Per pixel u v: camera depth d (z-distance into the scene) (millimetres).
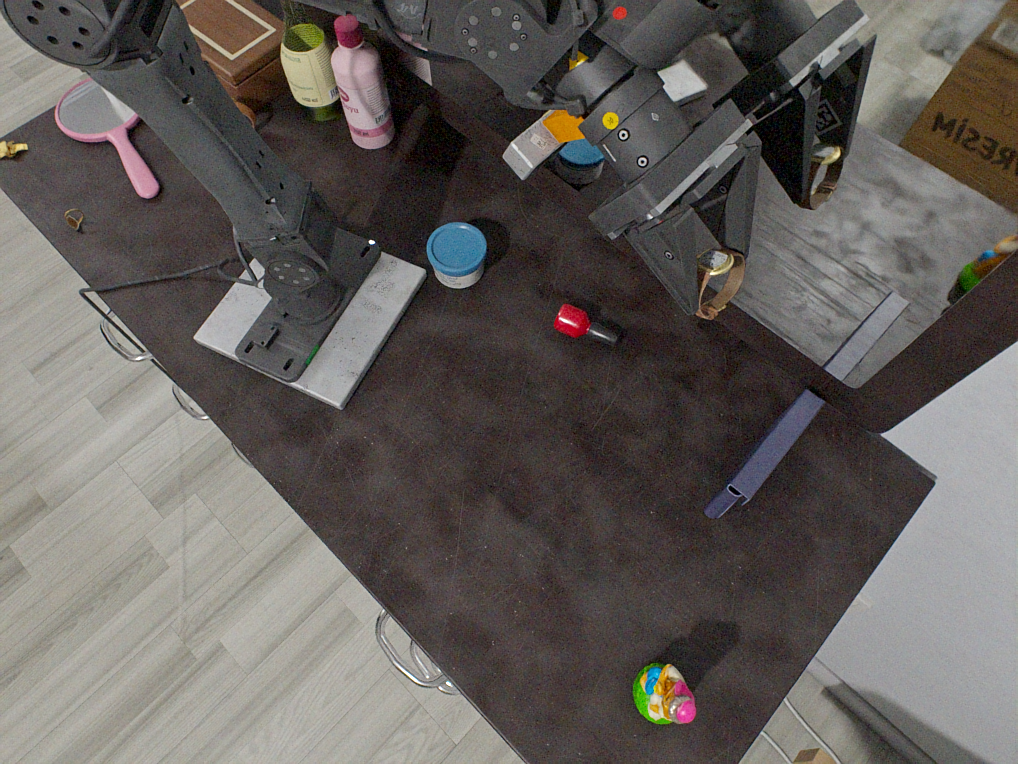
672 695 511
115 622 1364
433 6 380
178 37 442
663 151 431
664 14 376
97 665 1330
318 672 1323
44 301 1694
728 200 482
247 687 1312
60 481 1492
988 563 716
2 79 2035
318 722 1286
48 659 1335
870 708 1226
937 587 817
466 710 1294
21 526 1449
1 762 1258
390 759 1259
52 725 1284
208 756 1262
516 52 394
